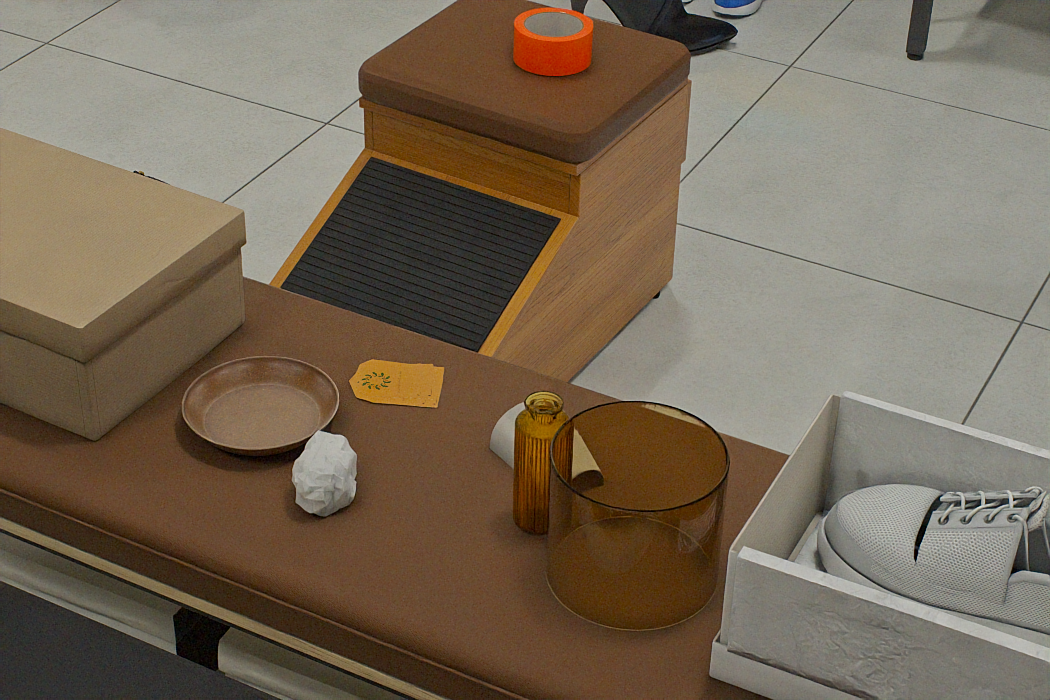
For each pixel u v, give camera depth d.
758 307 2.848
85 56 3.467
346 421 1.857
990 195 3.128
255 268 2.907
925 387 2.692
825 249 2.983
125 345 1.815
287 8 3.646
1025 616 1.576
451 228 2.550
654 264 2.803
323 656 1.700
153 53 3.482
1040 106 3.383
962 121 3.332
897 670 1.486
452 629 1.629
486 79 2.554
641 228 2.718
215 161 3.168
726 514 1.755
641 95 2.553
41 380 1.816
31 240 1.859
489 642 1.617
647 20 3.466
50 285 1.796
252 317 2.000
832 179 3.160
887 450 1.680
